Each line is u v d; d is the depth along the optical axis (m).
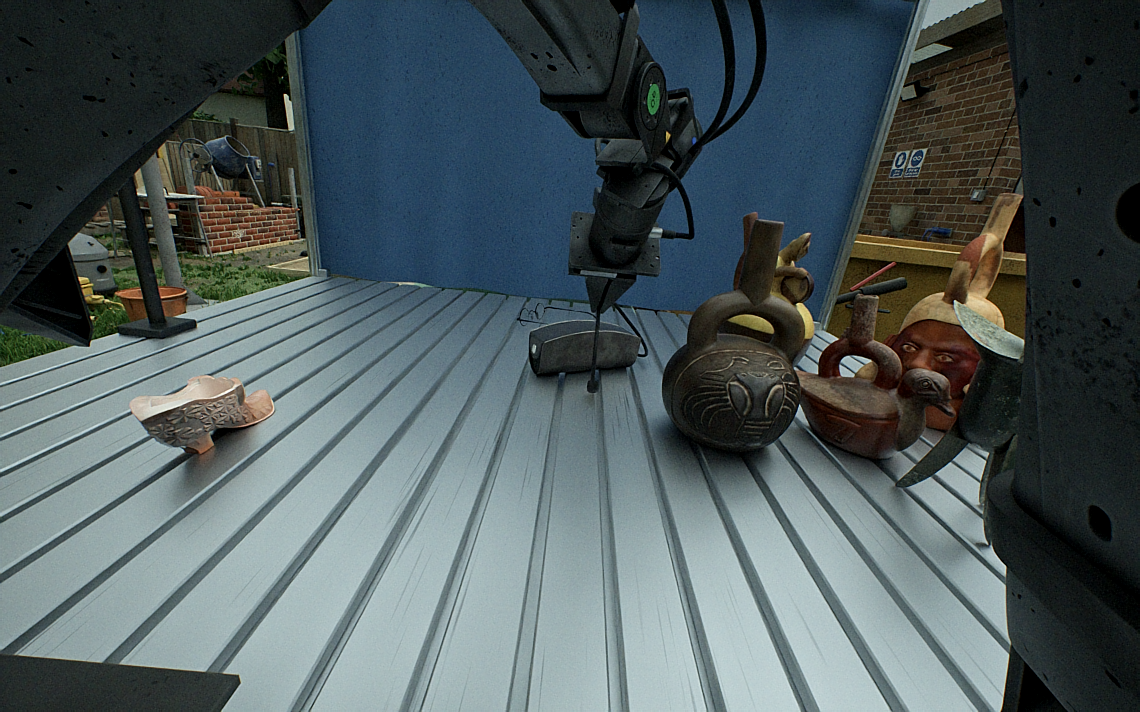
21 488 0.324
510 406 0.530
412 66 0.925
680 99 0.422
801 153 0.965
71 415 0.417
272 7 0.140
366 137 0.973
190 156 7.019
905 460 0.504
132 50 0.119
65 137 0.113
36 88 0.108
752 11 0.234
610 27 0.282
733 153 0.979
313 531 0.315
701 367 0.450
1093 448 0.065
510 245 1.046
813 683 0.250
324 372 0.561
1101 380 0.060
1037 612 0.086
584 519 0.356
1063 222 0.059
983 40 3.961
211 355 0.573
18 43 0.104
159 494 0.333
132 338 0.598
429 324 0.791
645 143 0.354
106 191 0.131
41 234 0.117
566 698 0.229
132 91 0.121
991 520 0.089
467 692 0.226
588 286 0.526
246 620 0.251
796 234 1.033
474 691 0.227
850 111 0.943
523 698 0.238
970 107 3.962
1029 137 0.060
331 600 0.266
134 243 0.583
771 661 0.259
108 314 2.873
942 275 1.926
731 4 0.884
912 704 0.244
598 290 0.533
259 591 0.267
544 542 0.345
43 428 0.394
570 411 0.531
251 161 7.931
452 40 0.914
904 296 1.971
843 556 0.348
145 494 0.332
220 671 0.234
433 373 0.593
